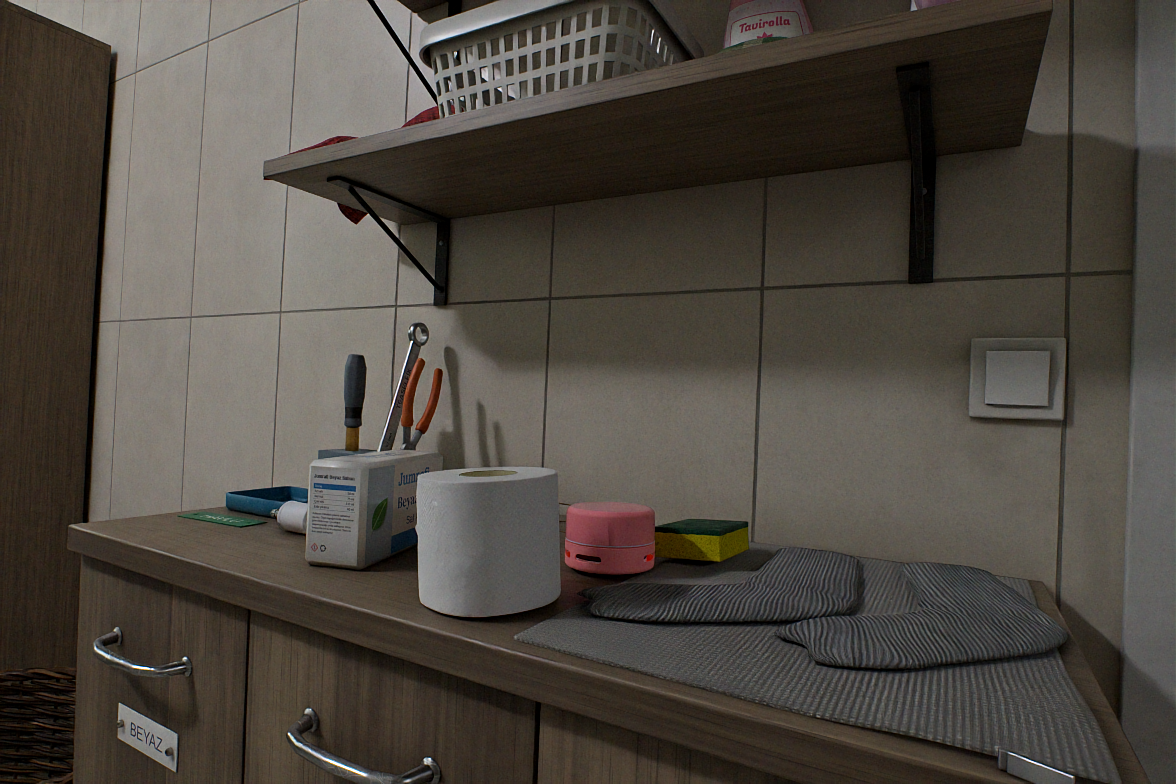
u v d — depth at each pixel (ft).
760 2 2.330
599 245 2.970
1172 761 1.891
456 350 3.363
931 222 2.287
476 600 1.506
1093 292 2.069
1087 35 2.096
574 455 2.995
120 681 2.189
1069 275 2.104
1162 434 1.935
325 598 1.635
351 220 3.457
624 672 1.259
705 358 2.703
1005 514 2.166
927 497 2.283
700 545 2.076
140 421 4.860
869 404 2.388
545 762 1.350
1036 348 2.115
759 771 1.135
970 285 2.241
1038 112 2.158
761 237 2.606
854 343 2.421
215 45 4.559
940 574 1.981
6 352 4.700
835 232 2.467
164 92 4.872
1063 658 1.413
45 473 4.931
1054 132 2.134
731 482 2.631
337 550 1.901
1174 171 1.941
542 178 2.719
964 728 1.077
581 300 3.006
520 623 1.512
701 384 2.708
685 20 2.800
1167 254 1.943
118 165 5.175
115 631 2.191
